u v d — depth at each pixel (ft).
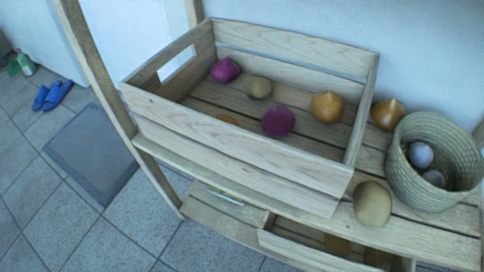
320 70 1.802
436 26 1.224
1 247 1.860
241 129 0.961
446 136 1.304
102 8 2.785
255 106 1.673
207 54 1.830
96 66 1.114
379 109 1.494
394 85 1.611
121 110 1.366
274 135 1.440
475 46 1.172
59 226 2.254
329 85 1.684
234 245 2.324
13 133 3.281
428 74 1.440
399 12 1.280
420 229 1.075
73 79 4.302
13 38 5.166
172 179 2.859
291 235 2.101
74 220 2.344
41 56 4.577
